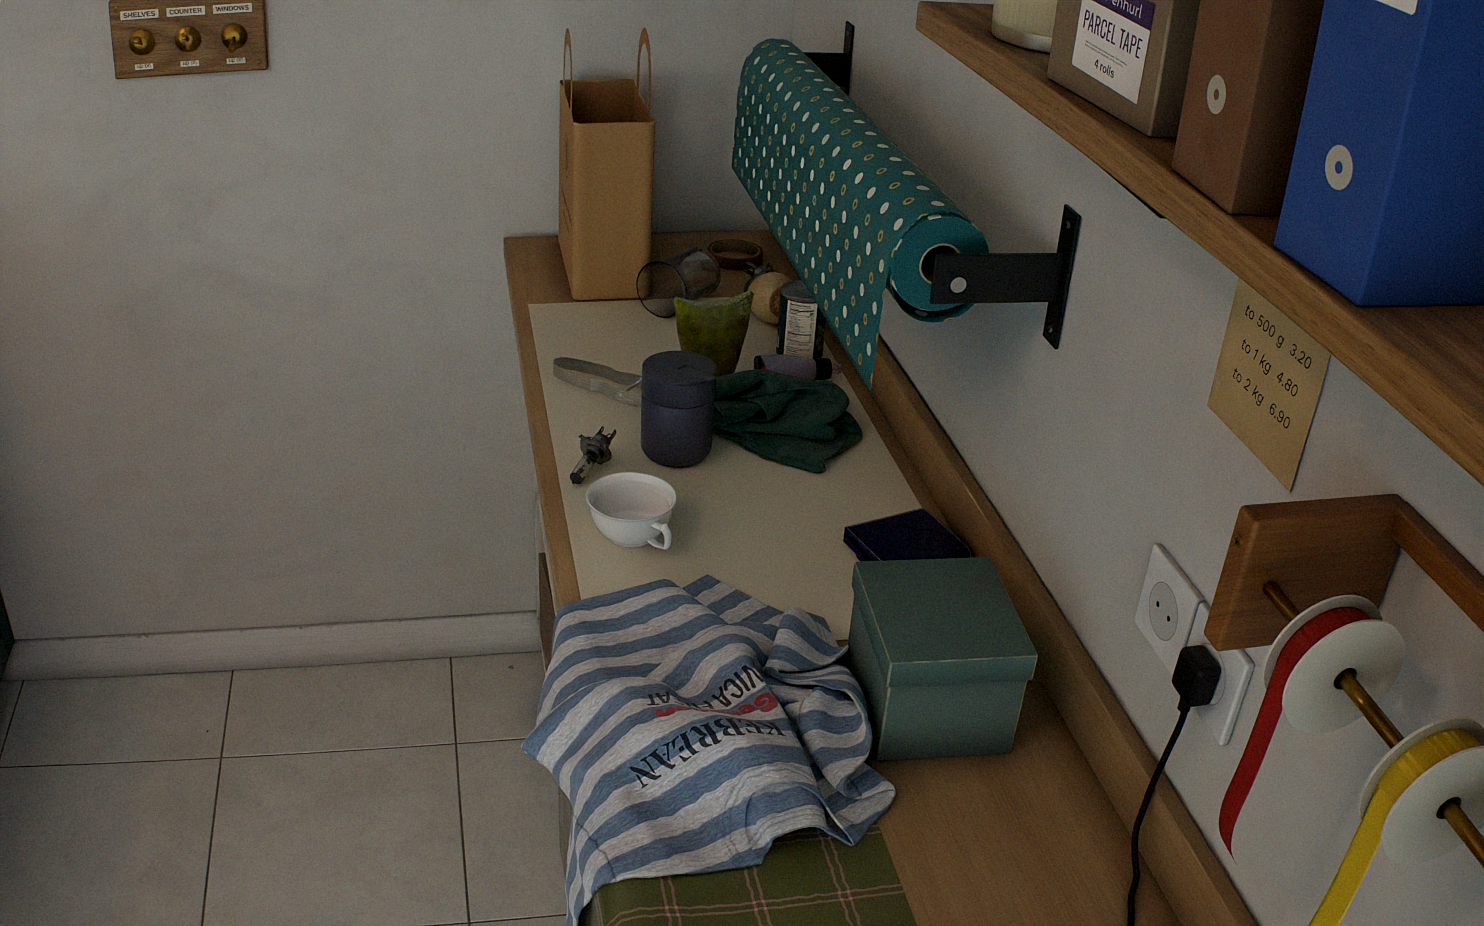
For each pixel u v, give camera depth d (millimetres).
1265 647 997
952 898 1112
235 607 2603
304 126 2154
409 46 2123
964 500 1551
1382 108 543
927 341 1704
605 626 1397
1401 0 521
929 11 1057
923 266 1361
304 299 2310
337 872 2236
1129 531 1209
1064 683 1309
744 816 1160
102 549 2477
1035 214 1363
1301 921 949
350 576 2619
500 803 2411
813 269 1562
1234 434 1028
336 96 2140
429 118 2192
